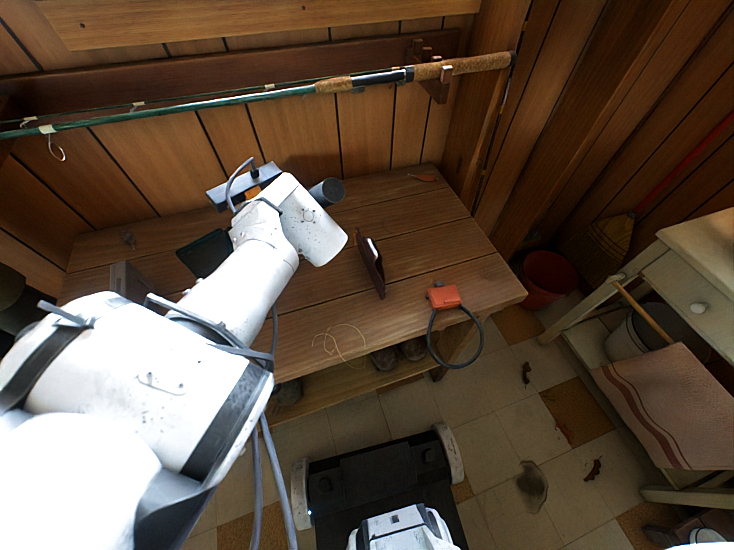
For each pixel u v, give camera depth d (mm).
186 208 805
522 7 543
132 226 772
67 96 529
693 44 947
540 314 1563
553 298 1408
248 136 711
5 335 714
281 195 350
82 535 122
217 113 650
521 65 804
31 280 819
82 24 466
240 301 259
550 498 1121
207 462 171
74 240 770
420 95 775
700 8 851
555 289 1554
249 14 523
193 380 178
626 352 1134
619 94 1011
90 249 727
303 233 383
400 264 721
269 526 1058
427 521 559
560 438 1236
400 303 659
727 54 916
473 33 674
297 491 958
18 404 151
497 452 1202
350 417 1264
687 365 810
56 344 157
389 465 1010
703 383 785
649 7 673
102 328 170
